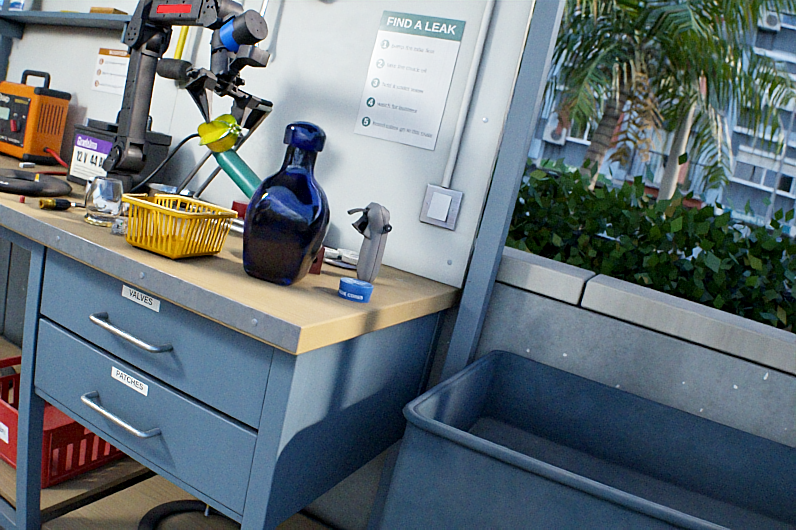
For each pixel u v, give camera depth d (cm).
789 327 162.1
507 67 127.6
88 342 102.9
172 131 167.0
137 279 88.2
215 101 160.0
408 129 137.7
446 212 133.9
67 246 94.9
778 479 108.8
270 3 151.0
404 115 137.8
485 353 137.3
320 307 89.2
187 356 91.5
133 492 141.7
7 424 132.4
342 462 109.2
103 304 98.9
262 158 154.7
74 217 108.3
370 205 112.4
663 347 121.3
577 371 129.1
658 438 118.6
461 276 135.2
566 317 129.3
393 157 139.9
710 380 117.7
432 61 134.2
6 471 132.1
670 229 173.5
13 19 187.8
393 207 140.8
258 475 86.7
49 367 106.9
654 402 119.6
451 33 131.8
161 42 125.6
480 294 129.2
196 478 92.8
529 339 133.0
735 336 114.7
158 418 95.2
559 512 77.1
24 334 108.8
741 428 115.4
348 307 93.4
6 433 133.0
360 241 144.8
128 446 98.9
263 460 86.1
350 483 154.1
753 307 173.6
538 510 78.2
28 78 195.5
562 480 75.6
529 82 121.7
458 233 134.8
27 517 115.1
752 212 181.6
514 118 123.6
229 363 88.1
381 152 141.0
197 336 90.3
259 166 155.2
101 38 178.2
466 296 130.5
